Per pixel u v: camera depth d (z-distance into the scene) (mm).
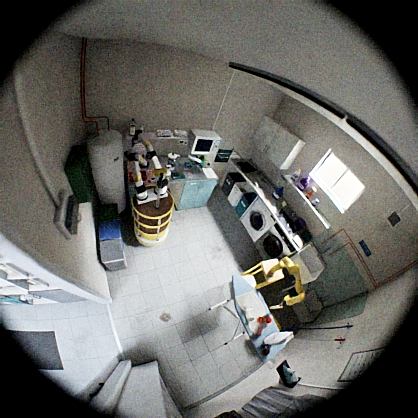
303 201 2584
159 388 609
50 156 697
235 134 2911
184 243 2701
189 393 1069
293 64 470
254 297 1515
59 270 627
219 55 1162
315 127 2115
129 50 1168
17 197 366
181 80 1740
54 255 633
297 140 2222
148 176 2259
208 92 2027
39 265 442
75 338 1120
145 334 1539
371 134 509
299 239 2282
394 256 1079
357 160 1590
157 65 1458
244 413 600
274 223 2629
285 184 2910
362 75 180
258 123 2886
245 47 553
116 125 1856
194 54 1493
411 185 341
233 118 2584
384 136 403
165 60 1441
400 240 1018
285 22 179
